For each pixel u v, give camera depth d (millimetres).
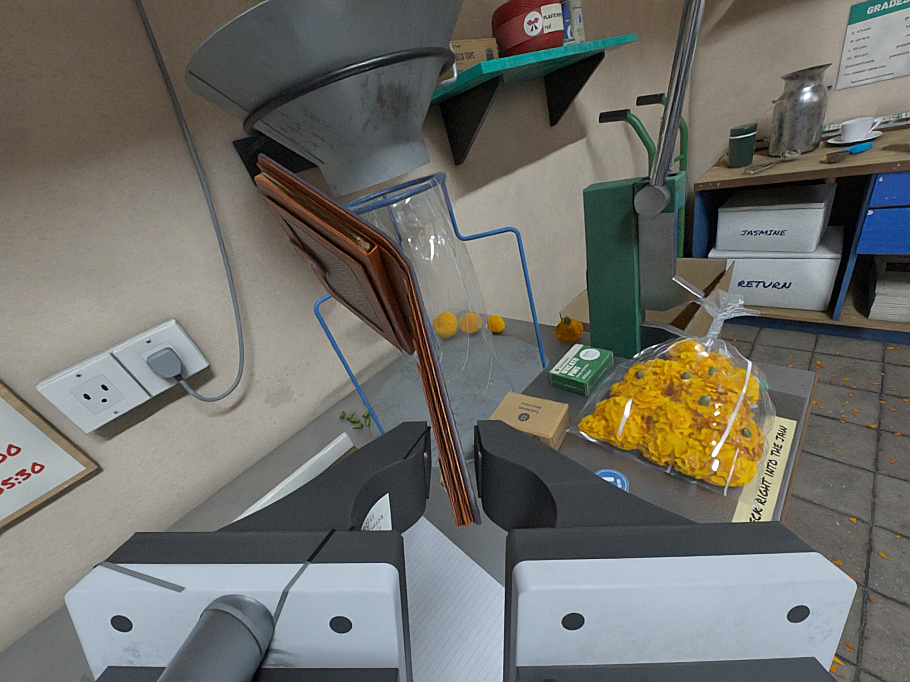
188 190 523
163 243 515
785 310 1590
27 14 391
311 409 723
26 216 420
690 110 1868
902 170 1099
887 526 921
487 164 930
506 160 977
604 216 447
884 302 1341
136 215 489
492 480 96
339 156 404
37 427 451
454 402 628
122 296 495
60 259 447
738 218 1574
